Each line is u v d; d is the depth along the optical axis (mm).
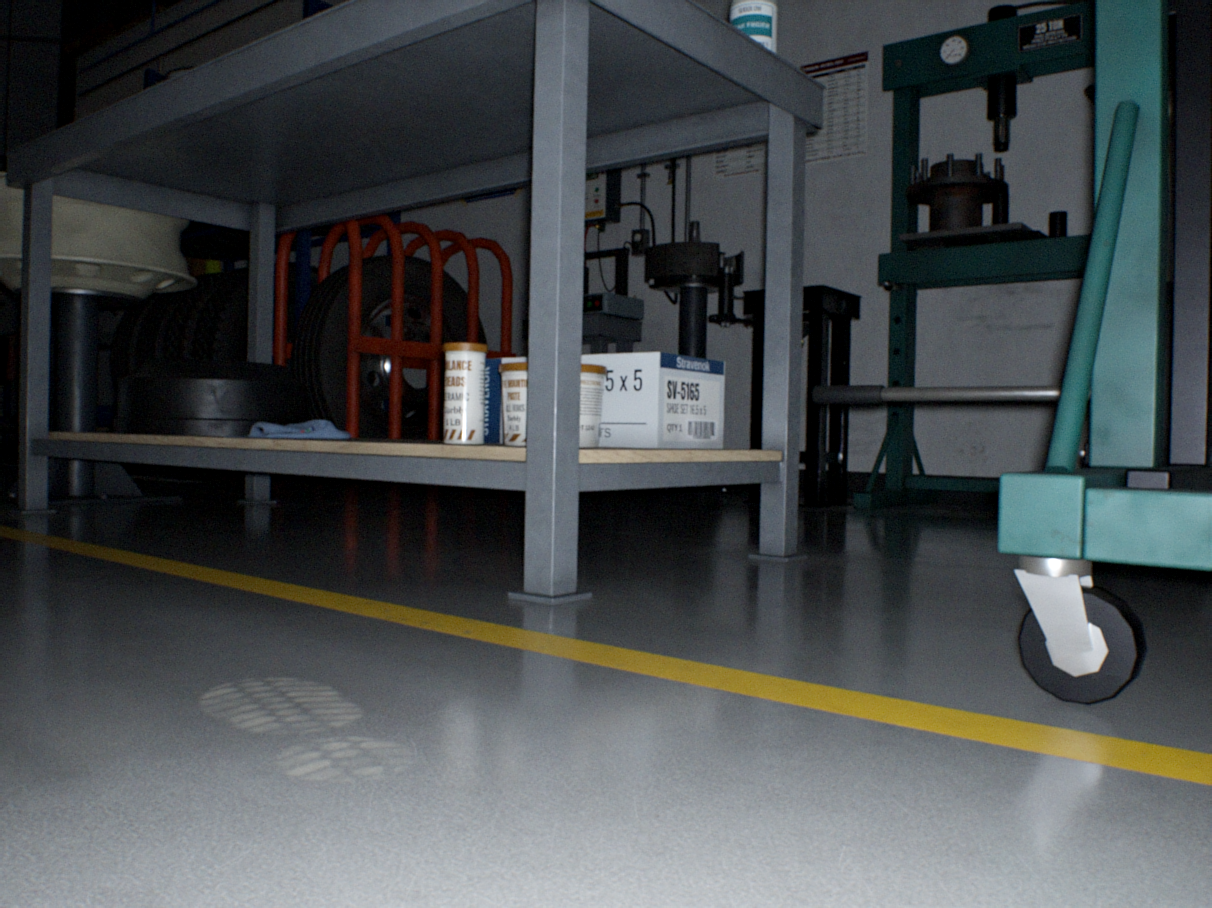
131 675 851
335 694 812
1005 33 3120
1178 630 1162
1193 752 691
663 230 4476
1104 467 1100
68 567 1482
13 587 1285
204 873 474
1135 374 1078
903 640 1084
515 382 1514
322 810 561
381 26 1443
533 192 1302
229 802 568
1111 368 1094
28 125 12555
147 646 966
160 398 2210
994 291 3562
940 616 1238
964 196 3146
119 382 2291
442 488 3842
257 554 1701
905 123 3358
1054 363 3433
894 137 3383
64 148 2129
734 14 1779
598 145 2146
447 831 537
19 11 12392
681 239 4415
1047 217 3444
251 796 578
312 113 2018
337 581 1421
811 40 4012
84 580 1363
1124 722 769
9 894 442
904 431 3380
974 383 3609
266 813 553
